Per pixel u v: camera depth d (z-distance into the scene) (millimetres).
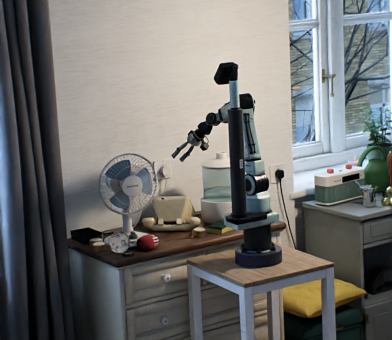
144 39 4172
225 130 4458
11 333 3850
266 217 3700
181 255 3891
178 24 4255
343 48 5228
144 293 3818
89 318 3986
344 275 4575
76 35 3999
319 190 4632
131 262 3744
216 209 4113
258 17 4481
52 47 3949
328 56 5168
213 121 3953
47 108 3772
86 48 4030
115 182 3912
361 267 4483
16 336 3828
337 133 5243
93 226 4149
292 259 3801
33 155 3771
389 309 4583
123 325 3783
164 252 3819
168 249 3833
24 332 3829
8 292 3826
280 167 4645
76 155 4065
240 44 4445
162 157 4293
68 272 3914
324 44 5155
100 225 4167
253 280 3576
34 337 3922
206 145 3932
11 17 3664
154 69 4217
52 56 3754
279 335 4099
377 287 4671
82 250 3912
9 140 3680
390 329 4597
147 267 3811
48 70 3748
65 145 4032
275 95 4588
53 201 3846
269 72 4553
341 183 4643
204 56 4347
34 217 3787
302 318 4326
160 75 4237
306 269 3677
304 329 4272
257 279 3585
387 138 5117
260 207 3716
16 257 3769
